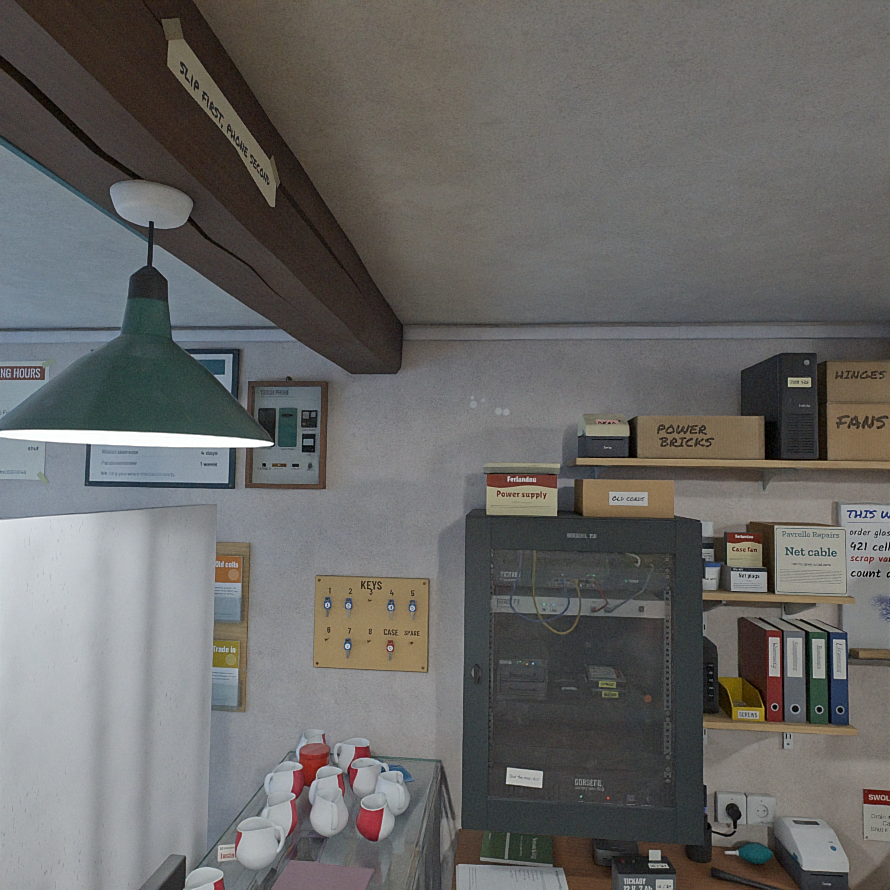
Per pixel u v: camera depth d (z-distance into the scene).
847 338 2.062
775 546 1.836
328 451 2.217
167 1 0.664
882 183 1.125
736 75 0.835
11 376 2.348
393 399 2.204
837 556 1.816
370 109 0.926
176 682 1.477
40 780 1.058
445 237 1.410
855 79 0.838
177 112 0.679
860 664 2.010
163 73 0.654
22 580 1.016
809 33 0.755
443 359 2.195
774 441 1.807
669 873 1.717
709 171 1.093
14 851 0.997
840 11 0.719
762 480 2.066
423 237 1.412
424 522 2.170
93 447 2.287
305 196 1.119
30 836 1.036
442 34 0.767
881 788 1.984
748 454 1.800
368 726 2.151
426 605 2.138
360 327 1.581
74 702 1.127
